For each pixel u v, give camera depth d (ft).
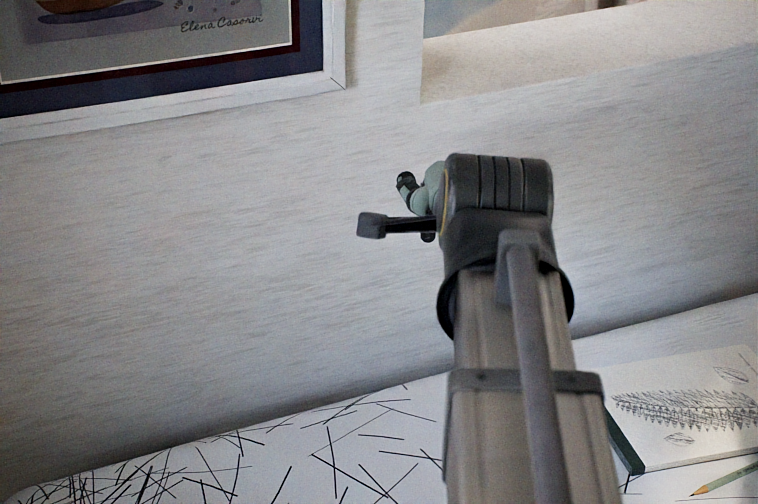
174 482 3.514
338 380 4.099
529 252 1.945
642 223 4.285
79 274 3.424
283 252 3.682
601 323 4.507
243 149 3.411
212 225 3.515
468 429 1.781
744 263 4.649
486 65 3.841
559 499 1.523
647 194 4.210
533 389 1.686
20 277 3.351
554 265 2.137
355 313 3.954
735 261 4.620
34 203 3.239
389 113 3.551
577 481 1.704
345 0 3.198
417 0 3.372
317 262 3.761
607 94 3.867
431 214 2.834
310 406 4.114
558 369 1.933
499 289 2.031
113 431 3.809
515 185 2.359
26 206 3.235
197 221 3.485
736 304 4.335
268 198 3.543
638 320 4.586
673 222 4.349
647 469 3.569
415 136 3.640
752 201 4.460
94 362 3.623
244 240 3.594
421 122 3.619
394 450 3.643
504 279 2.015
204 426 3.960
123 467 3.563
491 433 1.776
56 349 3.539
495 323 2.017
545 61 3.871
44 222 3.284
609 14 4.224
